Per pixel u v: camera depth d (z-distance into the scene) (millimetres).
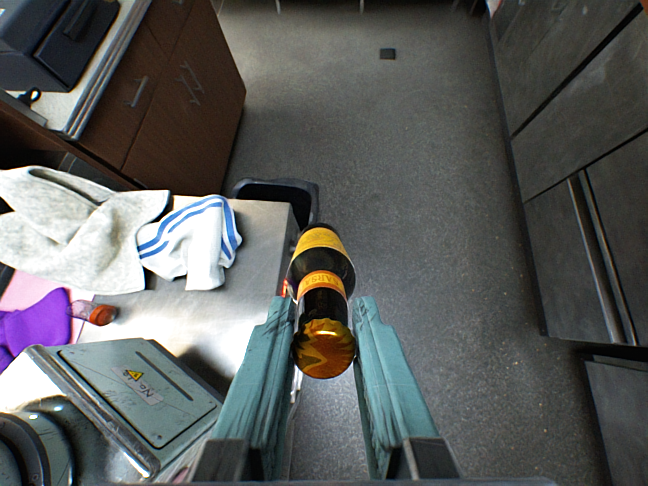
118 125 801
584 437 1090
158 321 488
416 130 1698
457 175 1564
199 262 472
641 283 737
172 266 495
